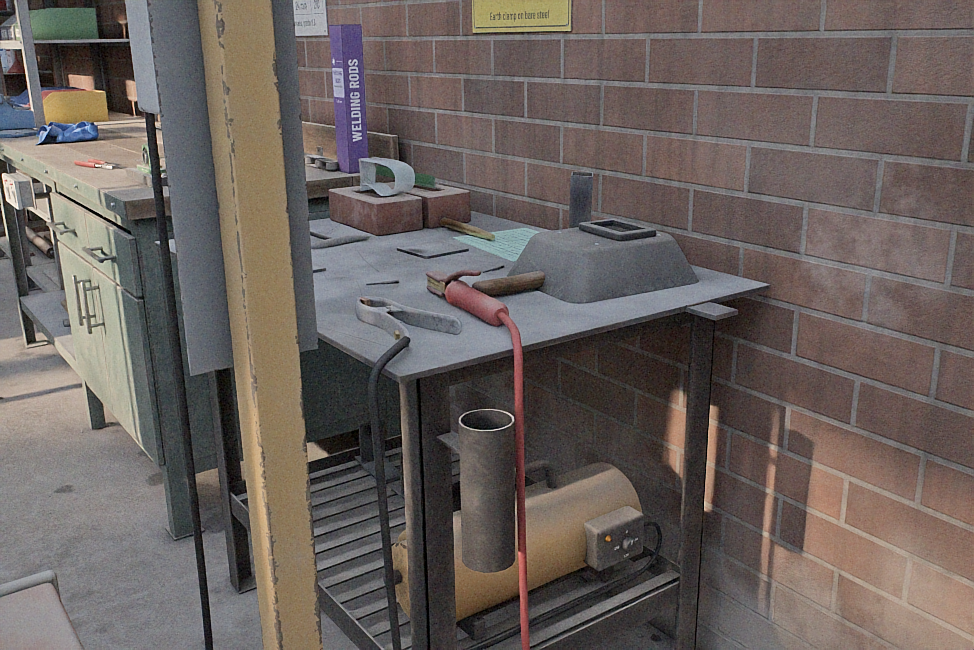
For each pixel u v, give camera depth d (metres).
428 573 1.326
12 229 3.740
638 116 1.731
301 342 1.141
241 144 0.979
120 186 2.256
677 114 1.652
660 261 1.512
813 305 1.492
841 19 1.361
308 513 1.134
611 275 1.465
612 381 1.931
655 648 1.900
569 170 1.919
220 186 1.019
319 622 1.182
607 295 1.455
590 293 1.442
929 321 1.336
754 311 1.592
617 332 1.441
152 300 2.165
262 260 1.023
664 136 1.687
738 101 1.539
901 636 1.472
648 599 1.643
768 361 1.588
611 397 1.943
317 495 2.556
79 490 2.607
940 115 1.268
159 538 2.350
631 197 1.785
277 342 1.056
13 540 2.352
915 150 1.306
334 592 2.110
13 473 2.717
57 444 2.906
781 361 1.565
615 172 1.809
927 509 1.394
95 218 2.348
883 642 1.502
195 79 0.995
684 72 1.621
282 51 1.042
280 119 0.998
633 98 1.733
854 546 1.514
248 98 0.972
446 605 1.361
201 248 1.042
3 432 3.002
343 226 2.047
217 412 1.989
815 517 1.567
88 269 2.515
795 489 1.591
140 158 2.776
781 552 1.643
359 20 2.511
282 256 1.035
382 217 1.934
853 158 1.387
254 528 1.144
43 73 5.784
